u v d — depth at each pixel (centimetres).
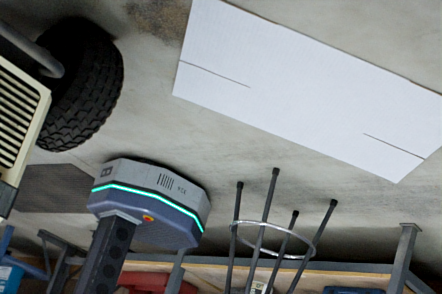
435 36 198.2
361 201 316.3
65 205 437.1
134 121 300.2
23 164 191.7
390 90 227.4
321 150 278.7
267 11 207.3
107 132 318.2
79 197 414.6
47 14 240.4
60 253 562.8
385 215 324.0
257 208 357.8
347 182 301.5
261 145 289.8
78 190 403.1
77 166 368.9
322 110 249.9
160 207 328.2
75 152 351.2
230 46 227.5
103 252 328.3
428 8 188.5
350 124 254.0
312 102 246.6
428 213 309.8
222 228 401.6
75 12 234.7
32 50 184.5
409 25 196.7
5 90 186.4
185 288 429.1
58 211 452.6
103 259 328.2
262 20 210.6
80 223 467.5
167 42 236.6
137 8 223.2
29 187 422.1
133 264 423.3
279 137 279.1
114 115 299.8
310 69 228.0
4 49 193.9
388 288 320.2
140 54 248.3
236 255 443.8
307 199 330.1
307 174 304.4
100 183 338.2
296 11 203.8
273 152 293.0
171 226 334.8
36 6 237.7
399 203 307.8
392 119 243.3
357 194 310.4
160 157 329.0
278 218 363.4
